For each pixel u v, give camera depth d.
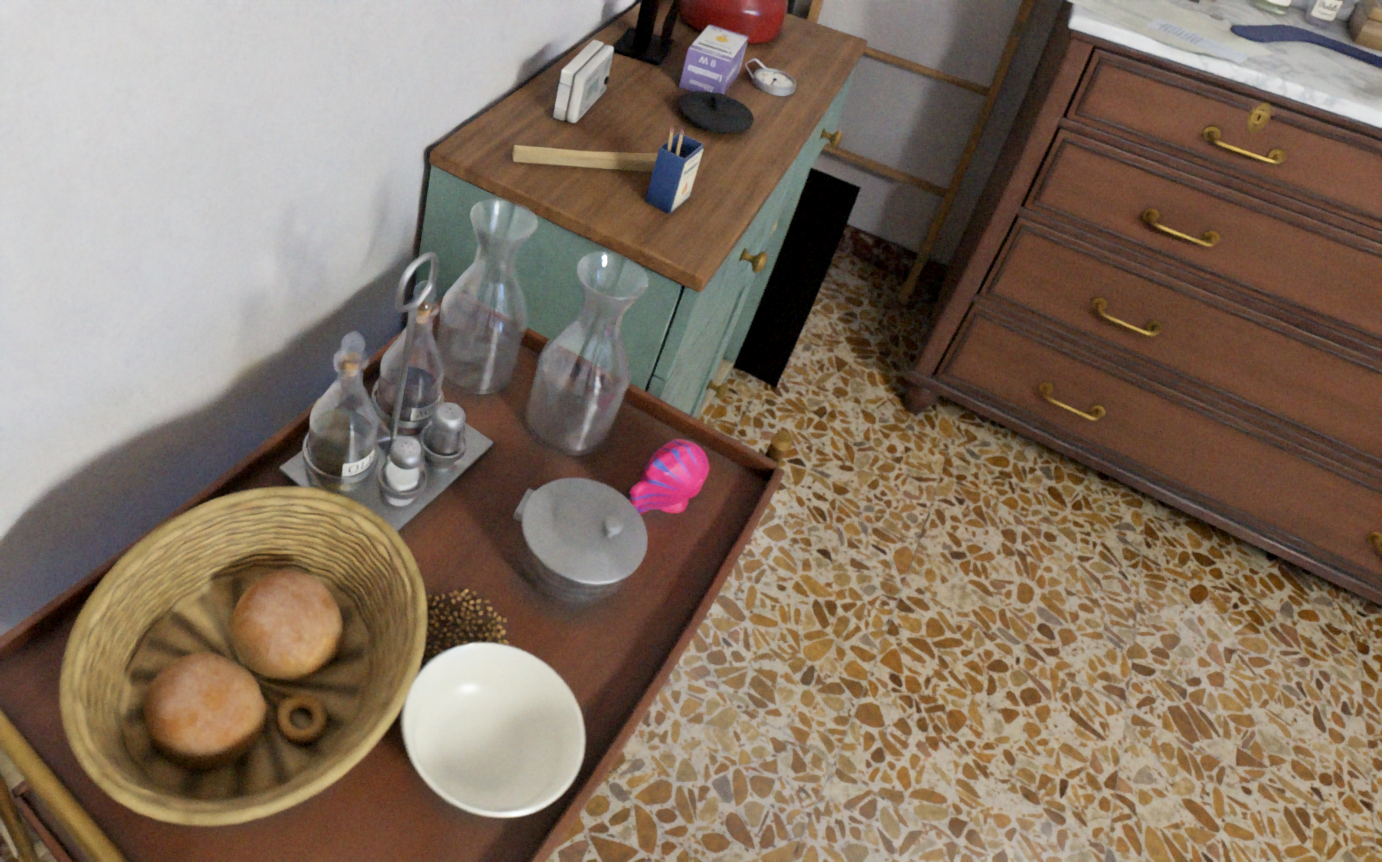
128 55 0.739
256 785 0.588
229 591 0.735
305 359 1.128
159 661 0.679
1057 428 1.417
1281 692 1.030
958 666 1.187
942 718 1.120
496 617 0.705
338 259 1.093
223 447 1.068
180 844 0.556
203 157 0.849
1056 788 0.997
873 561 1.378
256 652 0.654
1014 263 1.418
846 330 1.889
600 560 0.673
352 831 0.560
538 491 0.743
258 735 0.608
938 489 1.488
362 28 0.957
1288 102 1.026
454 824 0.559
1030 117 1.434
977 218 1.682
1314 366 1.072
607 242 0.973
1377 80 1.011
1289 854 0.839
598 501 0.722
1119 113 1.224
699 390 1.329
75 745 0.556
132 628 0.683
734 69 1.231
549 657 0.668
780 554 1.418
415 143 1.126
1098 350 1.336
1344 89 0.991
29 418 0.808
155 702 0.613
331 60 0.937
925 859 0.956
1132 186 1.234
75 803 0.491
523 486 0.823
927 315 1.904
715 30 1.267
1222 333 1.171
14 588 0.884
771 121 1.160
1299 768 0.929
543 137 1.142
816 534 1.443
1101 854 0.908
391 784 0.589
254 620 0.665
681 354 0.987
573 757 0.551
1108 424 1.346
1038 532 1.372
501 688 0.628
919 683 1.175
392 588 0.679
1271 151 1.063
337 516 0.733
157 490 1.002
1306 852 0.834
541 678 0.610
